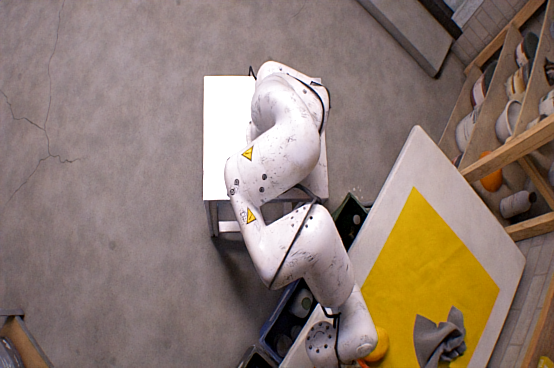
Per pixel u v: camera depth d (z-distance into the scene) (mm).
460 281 1049
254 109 668
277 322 1726
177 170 1860
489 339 1013
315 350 729
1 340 1483
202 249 1788
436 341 963
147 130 1897
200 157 1876
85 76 1949
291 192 1113
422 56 1952
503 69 1480
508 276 1054
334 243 582
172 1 2050
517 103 1332
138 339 1696
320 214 577
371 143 1915
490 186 1343
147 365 1673
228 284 1759
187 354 1690
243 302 1744
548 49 1105
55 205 1808
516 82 1378
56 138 1877
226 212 1826
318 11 2063
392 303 1034
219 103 1162
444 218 1088
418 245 1069
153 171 1856
